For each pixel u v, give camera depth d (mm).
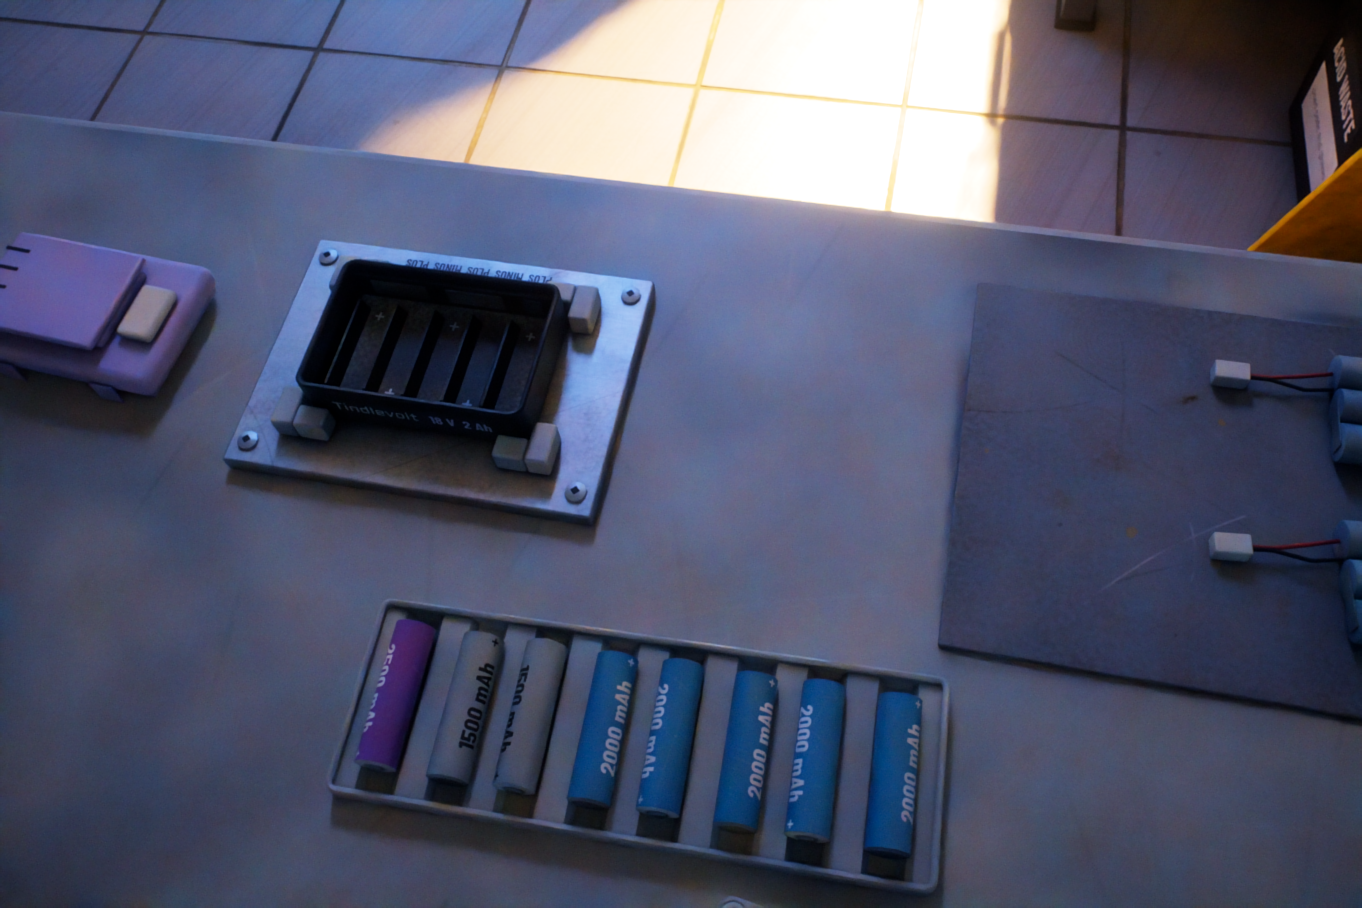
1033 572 536
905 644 527
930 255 631
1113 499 551
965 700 513
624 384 593
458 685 510
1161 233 1564
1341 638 511
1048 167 1633
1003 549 543
